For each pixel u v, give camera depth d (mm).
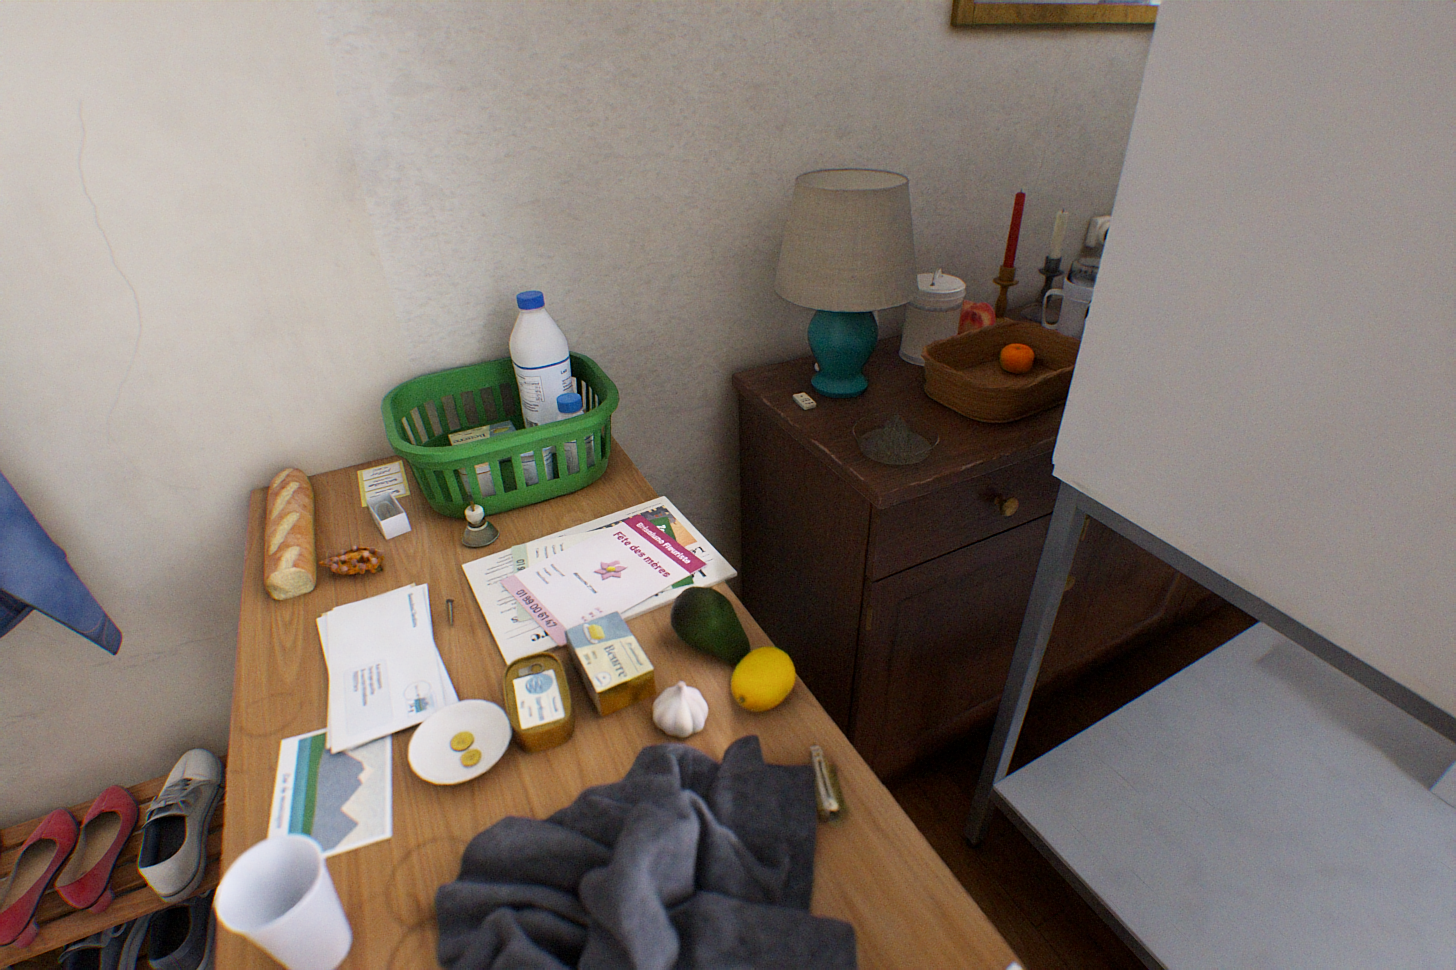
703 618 768
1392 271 593
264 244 955
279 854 521
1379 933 1088
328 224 978
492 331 1154
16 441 927
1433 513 614
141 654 1142
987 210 1493
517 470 995
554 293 1170
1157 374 816
